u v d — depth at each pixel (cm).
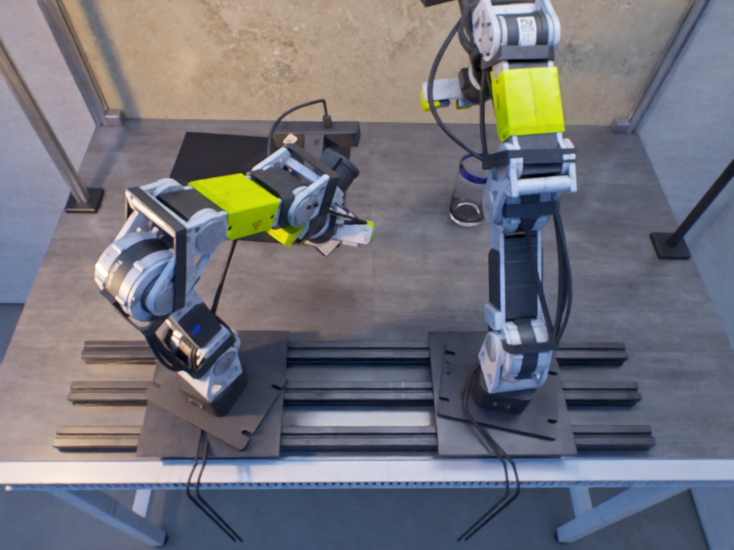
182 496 165.8
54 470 80.3
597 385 86.8
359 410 86.5
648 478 82.1
